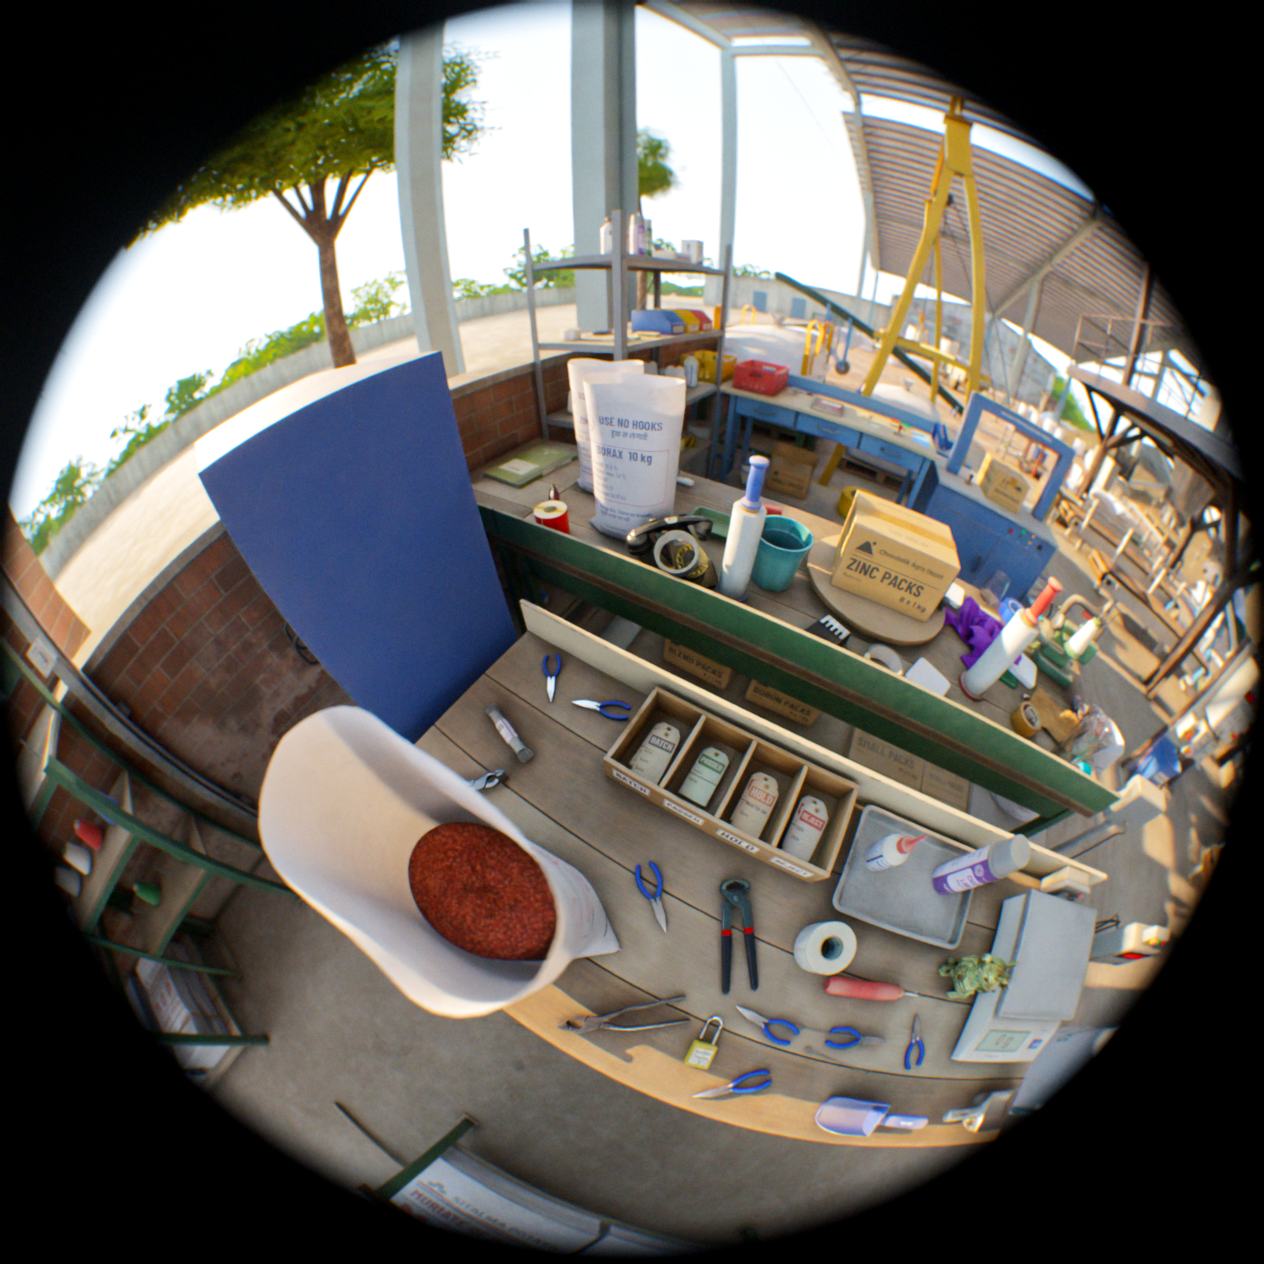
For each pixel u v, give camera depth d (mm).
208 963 612
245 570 876
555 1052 795
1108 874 742
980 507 1738
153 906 411
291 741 235
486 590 855
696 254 1496
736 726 678
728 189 5335
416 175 1779
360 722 272
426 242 2483
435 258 2697
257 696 1032
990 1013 236
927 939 410
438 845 371
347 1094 450
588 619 1870
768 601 1004
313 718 248
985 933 395
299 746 244
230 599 852
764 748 659
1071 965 198
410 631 704
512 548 1221
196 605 737
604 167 1379
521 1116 577
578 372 1051
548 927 318
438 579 719
